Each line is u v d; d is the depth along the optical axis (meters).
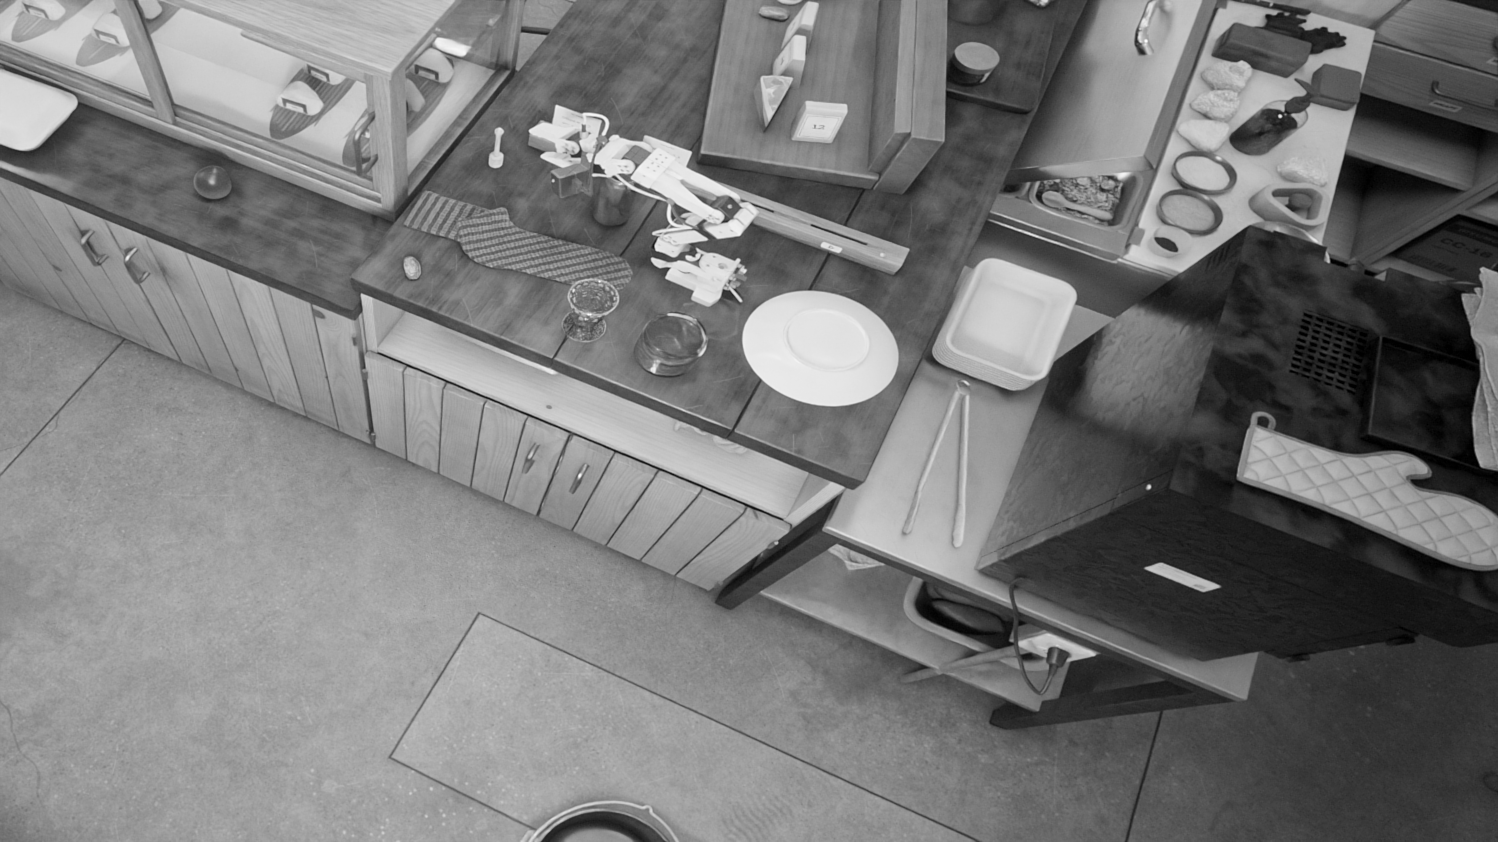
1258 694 2.396
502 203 1.837
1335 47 2.229
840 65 1.959
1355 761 2.326
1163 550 1.433
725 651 2.434
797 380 1.647
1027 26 2.040
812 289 1.753
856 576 2.315
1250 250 1.480
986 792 2.287
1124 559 1.502
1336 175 2.054
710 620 2.470
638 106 1.953
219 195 1.974
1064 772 2.309
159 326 2.504
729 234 1.558
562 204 1.837
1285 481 1.278
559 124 1.845
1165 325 1.581
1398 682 2.413
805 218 1.785
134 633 2.443
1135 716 2.370
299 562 2.531
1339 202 2.982
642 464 1.957
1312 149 2.087
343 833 2.235
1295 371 1.384
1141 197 2.032
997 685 2.200
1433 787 2.300
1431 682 2.413
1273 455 1.293
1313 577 1.329
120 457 2.664
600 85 1.978
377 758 2.311
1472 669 2.429
